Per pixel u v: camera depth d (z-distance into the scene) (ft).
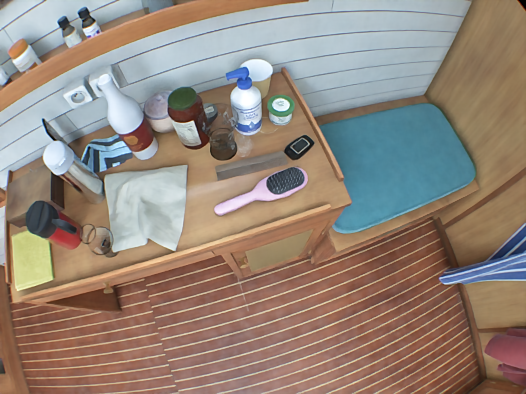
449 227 4.260
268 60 2.606
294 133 2.504
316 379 3.893
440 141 3.372
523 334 2.375
